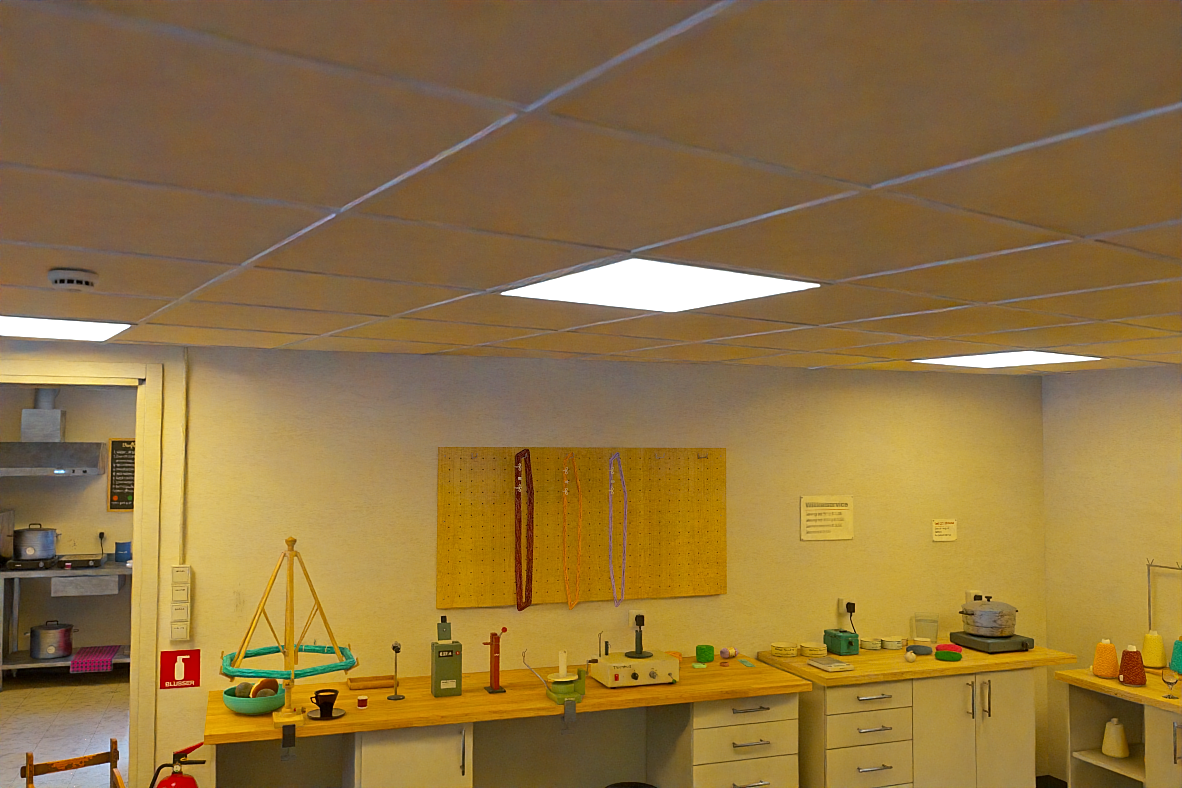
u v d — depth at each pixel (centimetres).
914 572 514.4
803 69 107.4
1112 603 500.7
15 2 89.9
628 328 339.9
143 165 144.5
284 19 95.1
